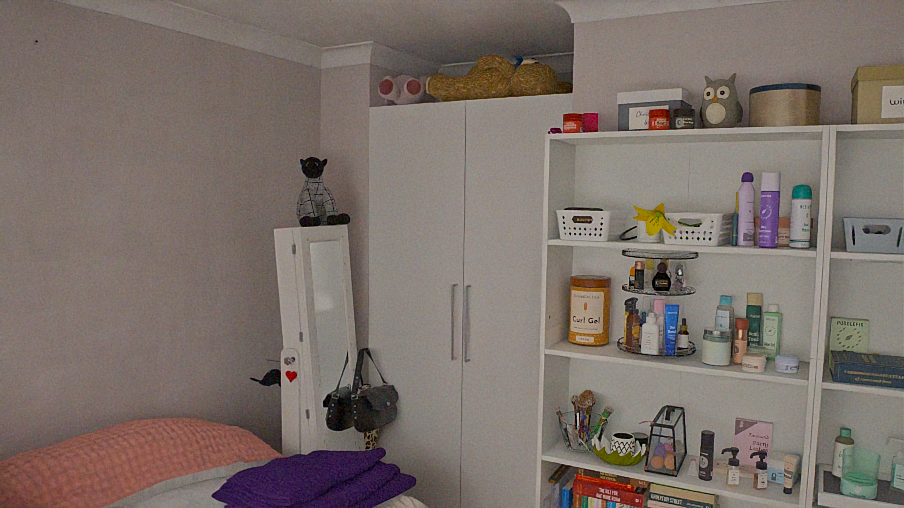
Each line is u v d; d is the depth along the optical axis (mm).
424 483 3021
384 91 2767
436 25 2668
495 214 2759
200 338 2645
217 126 2664
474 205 2804
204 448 2201
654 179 2187
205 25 2553
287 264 2623
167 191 2475
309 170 2696
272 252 2973
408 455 3054
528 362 2730
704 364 1956
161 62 2418
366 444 2994
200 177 2605
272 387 3014
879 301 1891
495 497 2846
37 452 1859
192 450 2167
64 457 1843
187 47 2514
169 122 2465
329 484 2028
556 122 2604
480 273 2811
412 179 2945
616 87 2259
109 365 2300
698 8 2104
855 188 1903
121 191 2308
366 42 2951
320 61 3159
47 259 2090
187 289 2579
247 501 1923
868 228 1893
